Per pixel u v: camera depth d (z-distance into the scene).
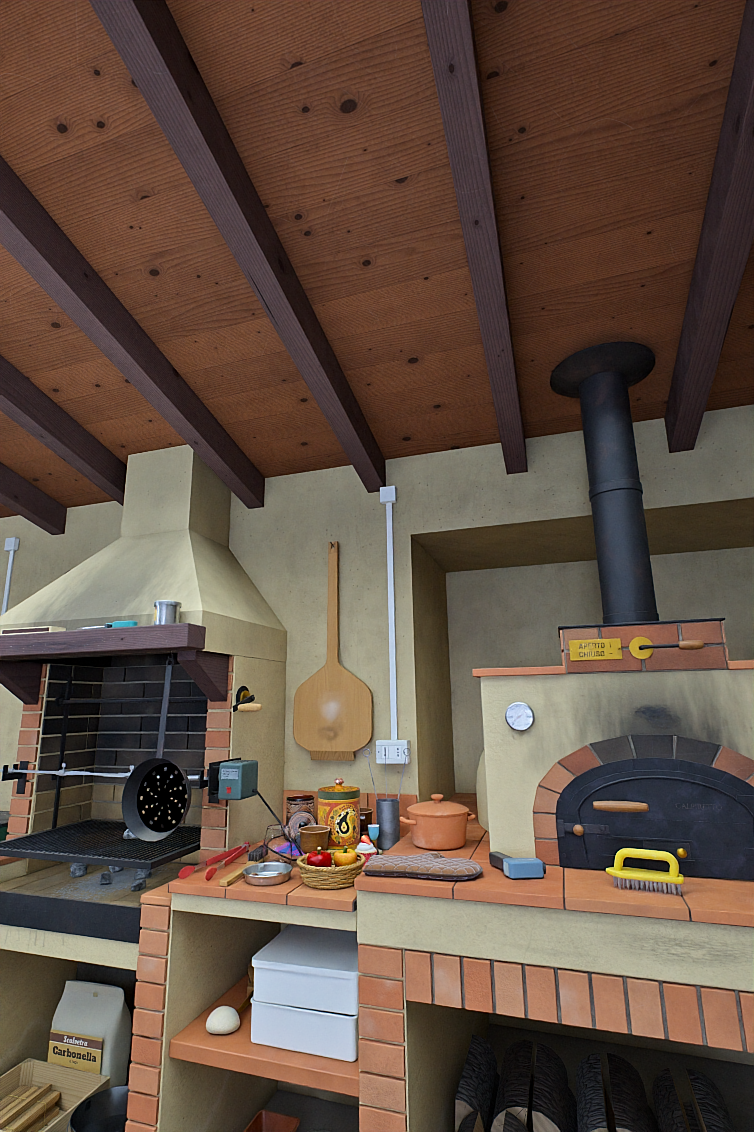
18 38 1.198
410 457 2.386
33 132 1.359
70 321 1.861
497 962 1.291
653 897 1.251
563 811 1.512
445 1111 1.602
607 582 1.706
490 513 2.225
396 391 2.055
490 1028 2.373
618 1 1.089
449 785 2.630
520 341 1.822
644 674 1.531
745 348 1.793
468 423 2.184
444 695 2.698
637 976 1.202
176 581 2.009
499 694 1.639
